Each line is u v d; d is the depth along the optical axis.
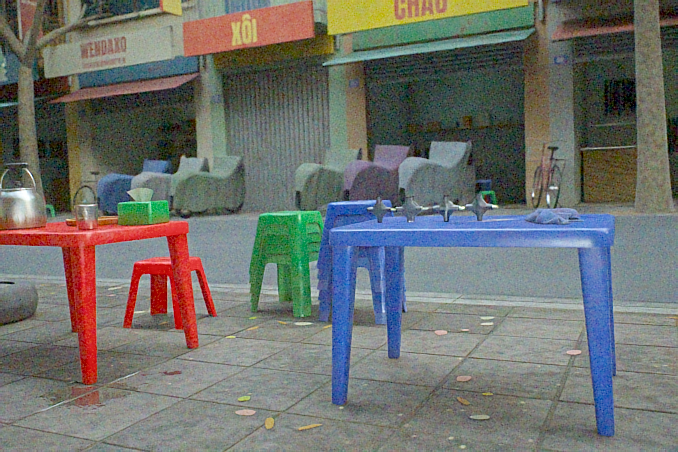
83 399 1.715
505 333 2.242
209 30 11.485
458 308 2.686
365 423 1.467
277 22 10.865
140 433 1.457
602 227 1.332
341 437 1.392
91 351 1.843
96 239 1.853
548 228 1.360
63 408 1.649
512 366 1.851
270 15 10.914
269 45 11.928
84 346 1.834
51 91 14.532
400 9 9.901
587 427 1.391
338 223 2.527
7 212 2.105
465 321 2.443
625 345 2.025
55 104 13.379
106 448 1.384
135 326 2.590
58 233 1.853
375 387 1.714
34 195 2.166
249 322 2.576
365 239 1.525
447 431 1.404
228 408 1.597
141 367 1.992
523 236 1.376
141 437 1.433
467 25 10.299
